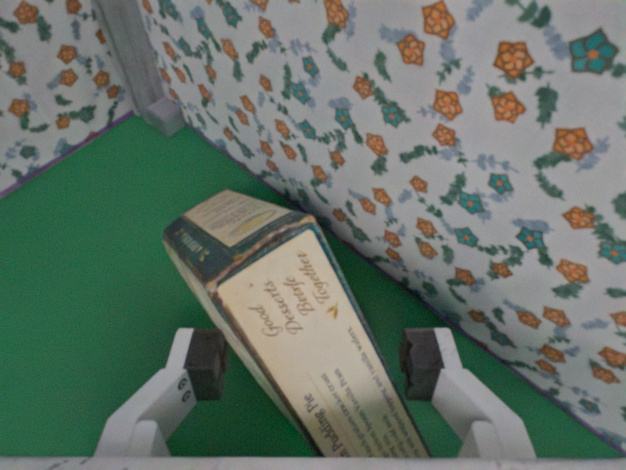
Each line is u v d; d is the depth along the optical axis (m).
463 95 0.155
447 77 0.155
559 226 0.164
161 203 0.298
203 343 0.139
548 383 0.235
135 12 0.268
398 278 0.270
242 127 0.279
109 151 0.319
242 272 0.114
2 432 0.224
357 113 0.198
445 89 0.158
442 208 0.201
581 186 0.147
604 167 0.138
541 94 0.136
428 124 0.174
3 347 0.245
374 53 0.170
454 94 0.157
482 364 0.252
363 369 0.134
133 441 0.113
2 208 0.291
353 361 0.132
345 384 0.133
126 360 0.244
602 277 0.166
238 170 0.315
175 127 0.326
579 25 0.117
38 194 0.298
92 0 0.260
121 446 0.113
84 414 0.230
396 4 0.150
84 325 0.253
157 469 0.101
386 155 0.203
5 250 0.275
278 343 0.121
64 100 0.288
